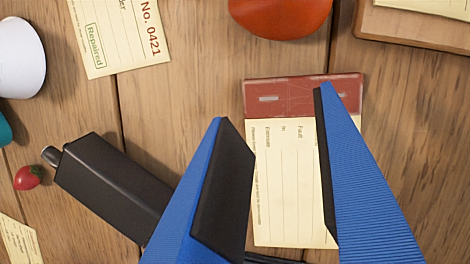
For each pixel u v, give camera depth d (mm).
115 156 189
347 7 148
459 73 145
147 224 175
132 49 181
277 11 122
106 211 179
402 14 131
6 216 278
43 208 256
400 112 160
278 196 183
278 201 185
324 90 54
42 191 248
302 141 167
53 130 220
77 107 207
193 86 182
